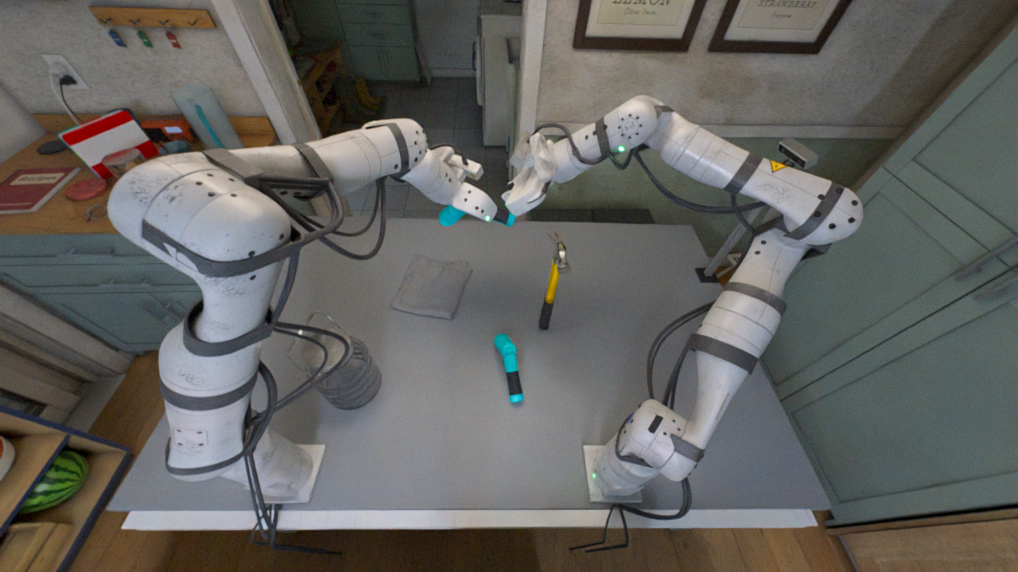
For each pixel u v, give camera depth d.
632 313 1.081
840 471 1.357
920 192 1.088
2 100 1.320
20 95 1.344
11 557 1.183
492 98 2.830
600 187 1.805
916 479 1.116
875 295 1.225
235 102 1.401
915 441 1.117
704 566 1.338
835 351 1.363
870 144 1.686
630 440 0.548
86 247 1.193
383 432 0.836
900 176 1.140
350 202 2.614
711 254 2.253
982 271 0.955
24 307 1.359
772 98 1.492
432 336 1.005
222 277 0.288
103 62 1.273
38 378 1.521
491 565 1.317
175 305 1.452
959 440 1.012
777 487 0.792
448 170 0.677
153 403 1.645
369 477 0.776
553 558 1.336
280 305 0.381
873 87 1.476
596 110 1.495
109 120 1.209
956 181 1.010
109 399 1.649
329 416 0.855
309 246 1.210
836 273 1.361
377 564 1.306
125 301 1.416
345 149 0.428
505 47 2.447
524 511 0.749
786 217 0.539
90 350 1.582
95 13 1.142
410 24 3.433
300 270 1.141
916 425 1.113
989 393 0.950
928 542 1.073
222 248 0.274
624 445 0.566
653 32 1.275
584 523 0.739
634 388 0.928
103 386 1.682
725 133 1.593
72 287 1.336
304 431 0.831
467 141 3.219
